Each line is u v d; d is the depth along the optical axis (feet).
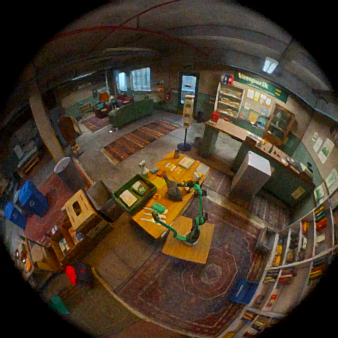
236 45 4.289
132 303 2.592
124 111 11.587
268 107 7.916
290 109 6.035
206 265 4.232
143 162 4.046
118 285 3.214
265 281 2.532
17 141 5.763
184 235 3.257
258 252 4.260
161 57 10.729
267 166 5.053
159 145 10.484
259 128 9.222
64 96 11.929
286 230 3.942
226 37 2.681
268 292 1.921
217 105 11.941
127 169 8.352
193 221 2.419
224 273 3.809
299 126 6.133
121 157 9.249
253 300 1.993
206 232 3.443
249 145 6.344
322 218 1.387
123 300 2.624
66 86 11.162
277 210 5.977
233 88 9.252
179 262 4.397
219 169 8.668
